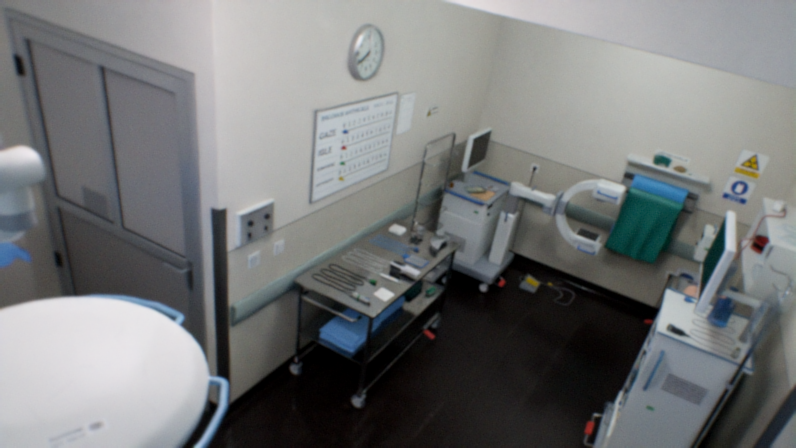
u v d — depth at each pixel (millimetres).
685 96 4564
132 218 2989
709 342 2931
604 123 4937
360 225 4004
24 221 952
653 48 1557
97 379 1111
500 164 5539
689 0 1474
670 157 4803
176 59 2375
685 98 4570
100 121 2754
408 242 4055
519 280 5553
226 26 2274
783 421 2706
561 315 5129
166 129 2594
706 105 4522
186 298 3051
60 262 3448
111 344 1191
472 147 4750
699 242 4594
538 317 5024
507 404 3950
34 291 3754
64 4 2546
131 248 3094
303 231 3362
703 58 1513
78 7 2513
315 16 2734
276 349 3603
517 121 5286
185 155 2578
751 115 4408
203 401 1245
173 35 2329
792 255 3105
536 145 5296
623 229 4981
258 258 3044
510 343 4596
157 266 3052
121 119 2707
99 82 2642
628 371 4571
